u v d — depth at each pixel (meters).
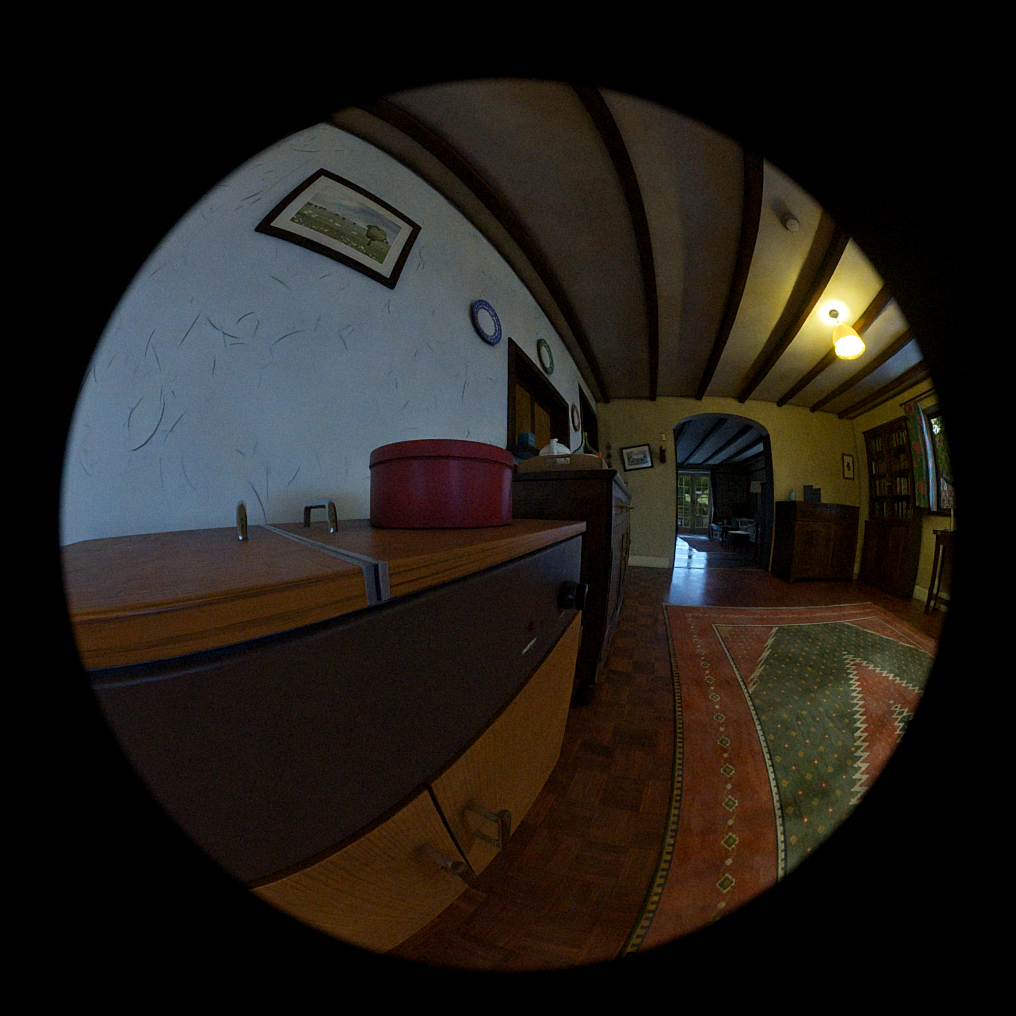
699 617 1.372
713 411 2.359
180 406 0.136
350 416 0.464
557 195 0.468
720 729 0.471
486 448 0.259
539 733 0.284
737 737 0.400
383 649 0.094
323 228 0.203
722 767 0.321
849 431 1.079
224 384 0.205
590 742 0.592
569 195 0.458
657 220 0.472
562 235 0.747
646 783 0.381
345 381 0.435
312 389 0.372
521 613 0.214
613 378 2.471
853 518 0.996
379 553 0.114
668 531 2.817
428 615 0.119
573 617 0.392
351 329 0.409
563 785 0.437
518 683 0.217
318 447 0.409
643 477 2.938
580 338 1.726
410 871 0.057
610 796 0.370
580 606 0.308
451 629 0.134
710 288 0.809
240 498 0.276
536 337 1.343
